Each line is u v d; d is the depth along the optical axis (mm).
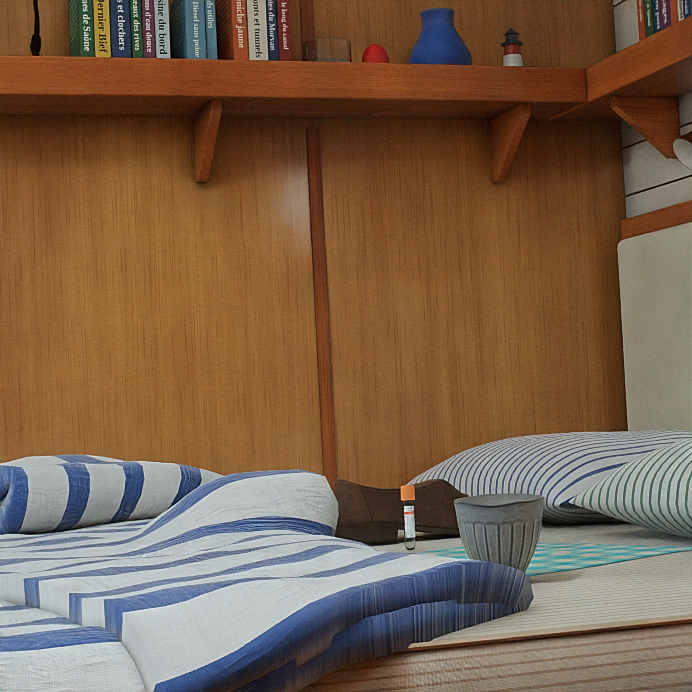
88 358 2508
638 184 2771
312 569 1307
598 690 1260
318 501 1629
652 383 2651
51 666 1097
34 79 2336
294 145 2635
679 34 2322
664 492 1742
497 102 2592
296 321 2618
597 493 1906
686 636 1287
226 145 2599
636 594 1382
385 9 2699
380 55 2576
